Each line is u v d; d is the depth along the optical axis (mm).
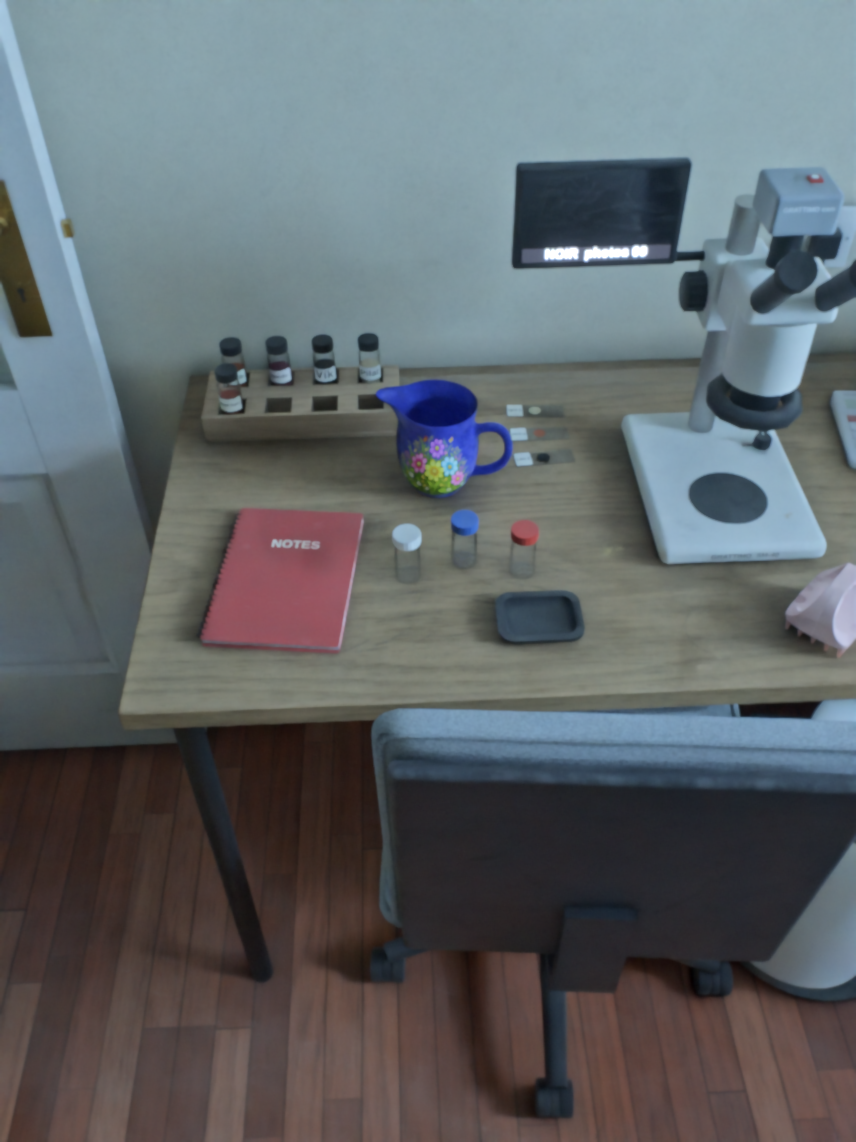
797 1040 1499
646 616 1105
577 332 1425
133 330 1392
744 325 1008
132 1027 1524
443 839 893
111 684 1749
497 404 1382
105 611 1618
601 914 991
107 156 1222
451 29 1138
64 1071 1481
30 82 1159
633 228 1070
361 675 1052
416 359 1445
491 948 1096
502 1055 1489
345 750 1871
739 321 1014
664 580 1143
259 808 1787
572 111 1208
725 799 814
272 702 1029
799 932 1428
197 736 1117
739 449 1257
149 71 1156
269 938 1619
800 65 1182
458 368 1444
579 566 1161
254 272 1338
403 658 1067
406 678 1048
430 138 1224
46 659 1710
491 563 1166
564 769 808
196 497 1253
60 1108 1445
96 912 1653
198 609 1120
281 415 1304
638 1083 1460
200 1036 1513
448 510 1231
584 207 1051
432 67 1166
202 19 1120
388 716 826
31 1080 1472
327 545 1173
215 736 1897
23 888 1685
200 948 1609
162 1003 1548
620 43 1156
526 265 1096
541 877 946
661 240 1081
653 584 1139
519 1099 1447
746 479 1214
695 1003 1539
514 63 1167
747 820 840
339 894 1671
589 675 1048
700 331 1432
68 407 1338
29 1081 1471
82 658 1713
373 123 1208
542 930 1049
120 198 1260
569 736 810
